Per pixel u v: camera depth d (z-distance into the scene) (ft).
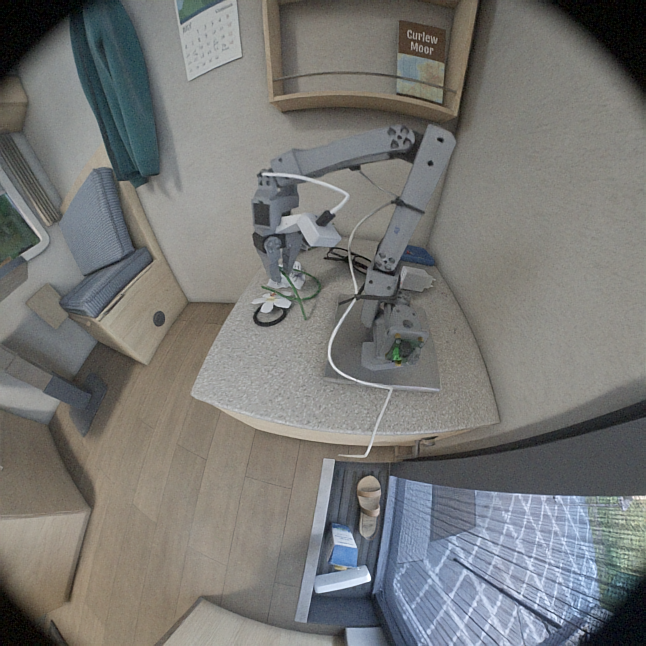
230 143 0.936
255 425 1.189
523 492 0.217
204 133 0.795
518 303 0.517
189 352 2.224
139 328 1.845
